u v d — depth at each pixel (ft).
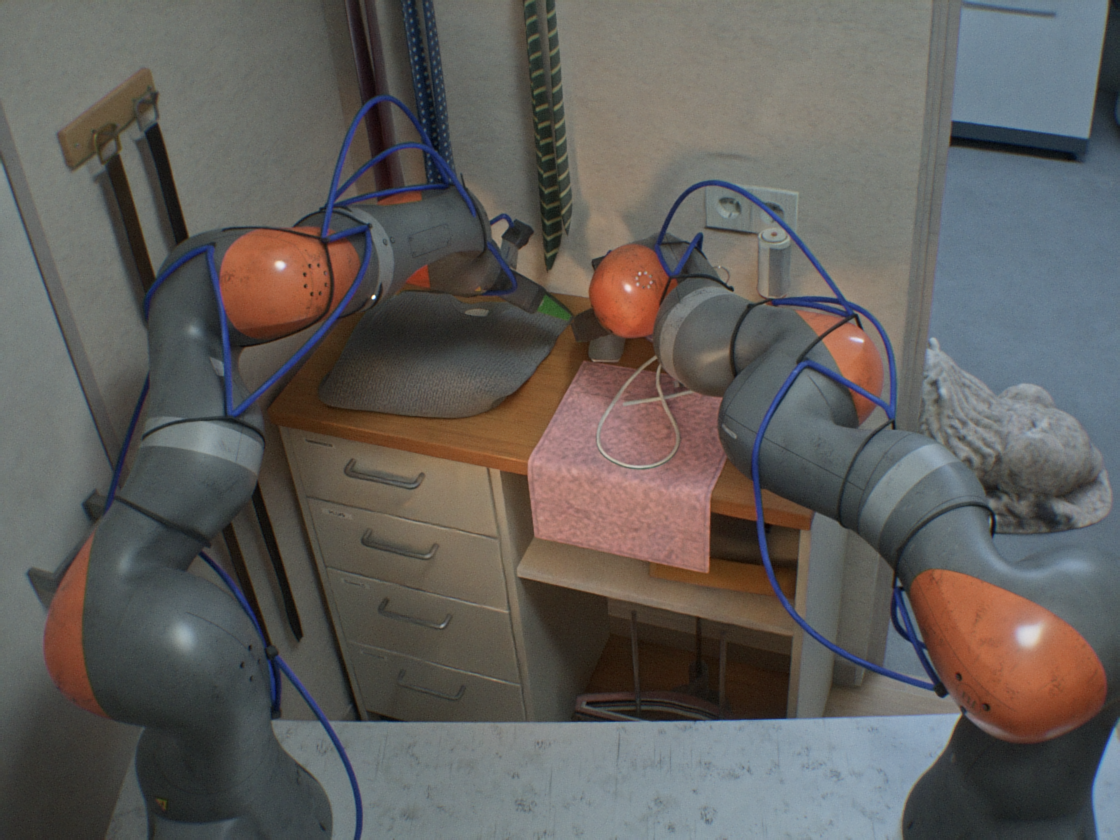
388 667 8.194
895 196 6.397
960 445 9.471
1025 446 9.500
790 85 6.231
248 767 4.623
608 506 6.396
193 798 4.594
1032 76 13.501
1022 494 9.685
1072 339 11.541
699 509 6.184
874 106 6.134
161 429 4.489
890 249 6.598
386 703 8.479
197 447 4.454
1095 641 3.879
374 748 5.520
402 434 6.695
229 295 4.617
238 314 4.640
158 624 4.212
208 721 4.310
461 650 7.779
